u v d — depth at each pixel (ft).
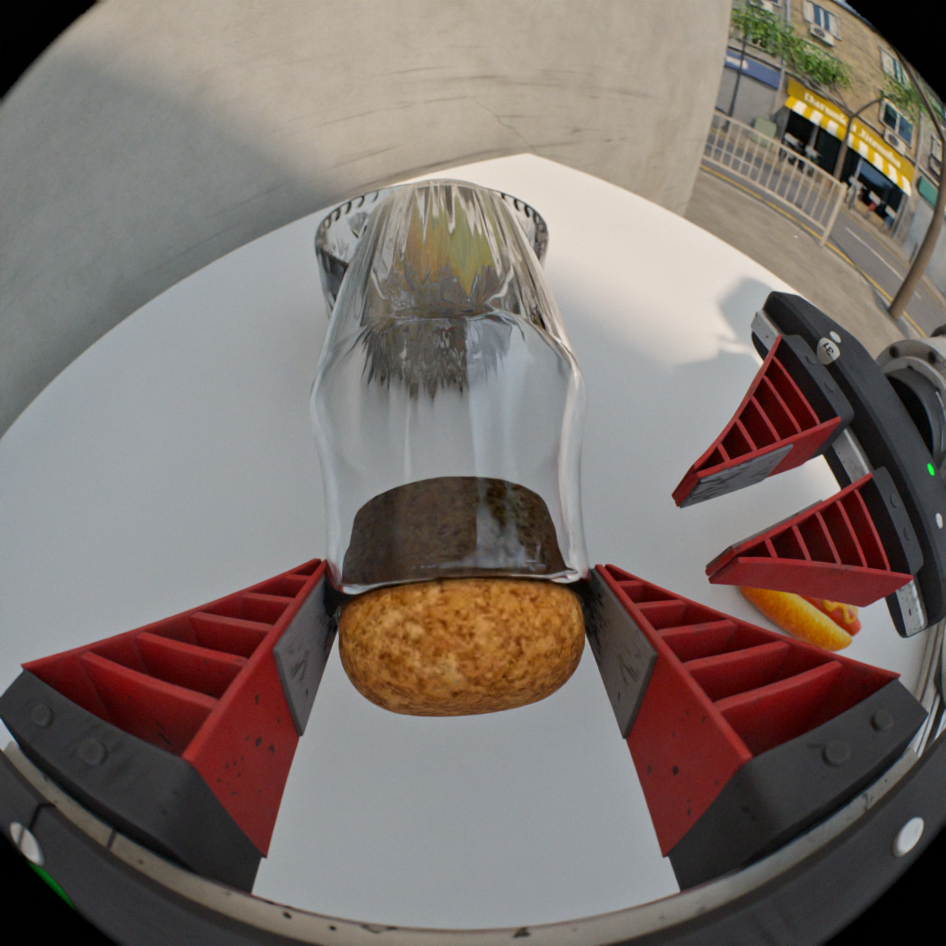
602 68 2.993
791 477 1.245
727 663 0.172
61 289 1.315
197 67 1.035
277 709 0.180
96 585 0.906
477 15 1.797
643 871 0.600
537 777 0.772
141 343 1.480
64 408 1.271
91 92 0.606
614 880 0.594
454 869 0.630
